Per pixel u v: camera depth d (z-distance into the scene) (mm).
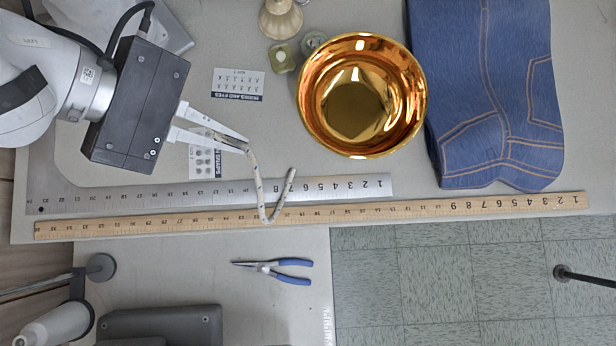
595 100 622
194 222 581
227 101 615
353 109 608
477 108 564
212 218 582
